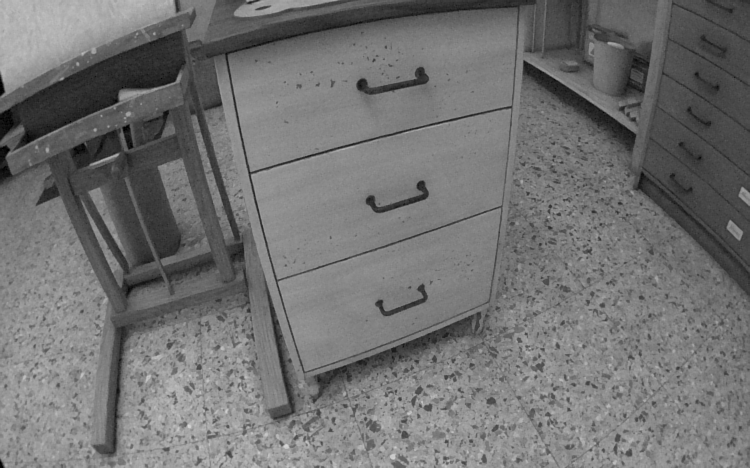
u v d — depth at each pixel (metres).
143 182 1.197
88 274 1.295
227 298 1.231
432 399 0.963
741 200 1.032
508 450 0.839
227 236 1.463
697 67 1.118
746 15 0.847
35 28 0.554
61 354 0.990
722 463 0.660
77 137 0.643
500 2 0.622
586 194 1.566
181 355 1.053
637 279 1.199
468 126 0.736
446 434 0.887
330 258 0.756
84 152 2.124
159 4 0.682
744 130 0.973
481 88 0.707
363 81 0.616
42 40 0.576
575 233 1.395
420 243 0.827
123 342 1.067
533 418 0.895
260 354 1.000
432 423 0.912
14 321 1.057
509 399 0.944
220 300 1.224
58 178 0.773
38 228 1.531
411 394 0.977
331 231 0.728
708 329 0.992
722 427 0.737
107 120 0.663
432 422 0.915
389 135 0.686
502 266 1.299
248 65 0.536
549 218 1.466
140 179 1.182
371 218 0.749
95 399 0.831
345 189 0.698
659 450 0.753
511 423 0.892
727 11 0.919
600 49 1.834
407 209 0.772
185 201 1.647
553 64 2.222
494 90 0.720
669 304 1.099
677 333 1.009
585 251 1.322
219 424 0.897
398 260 0.825
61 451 0.729
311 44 0.559
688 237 1.323
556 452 0.816
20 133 1.893
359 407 0.953
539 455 0.818
